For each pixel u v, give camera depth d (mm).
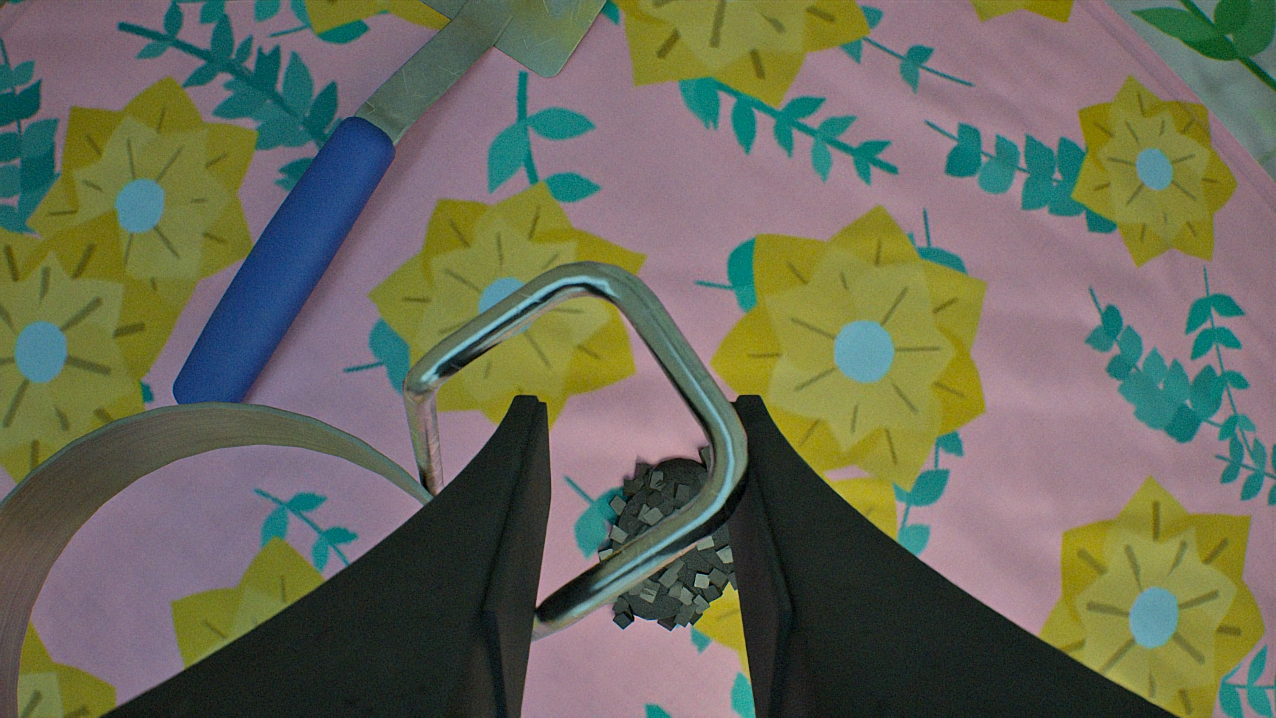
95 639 311
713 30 348
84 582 312
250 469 321
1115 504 344
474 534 85
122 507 316
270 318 304
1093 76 359
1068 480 343
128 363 321
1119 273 352
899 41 353
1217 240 357
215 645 314
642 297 101
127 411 319
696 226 340
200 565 317
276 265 303
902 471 338
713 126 344
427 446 127
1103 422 346
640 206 340
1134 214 355
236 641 69
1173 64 360
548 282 102
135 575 314
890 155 349
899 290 344
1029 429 343
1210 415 350
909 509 337
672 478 327
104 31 330
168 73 331
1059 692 62
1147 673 339
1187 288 354
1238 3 306
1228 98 348
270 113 332
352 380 326
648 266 338
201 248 326
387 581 77
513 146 338
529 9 337
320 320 327
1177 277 354
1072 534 341
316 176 303
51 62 328
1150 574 342
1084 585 340
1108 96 359
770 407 337
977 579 337
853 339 341
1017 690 62
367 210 332
